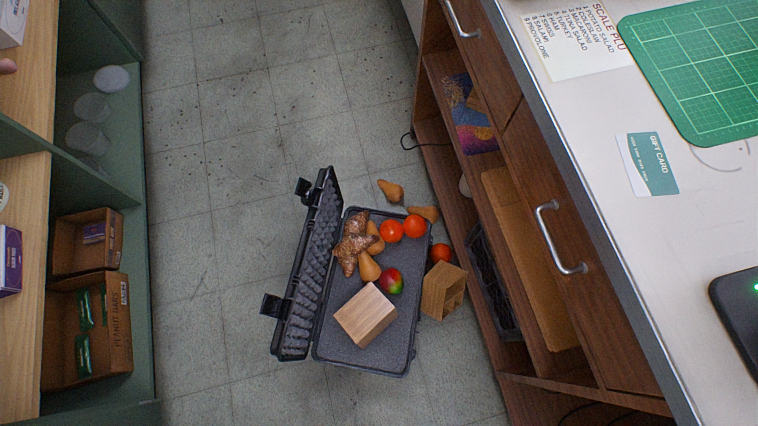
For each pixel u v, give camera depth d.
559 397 1.094
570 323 0.802
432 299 1.179
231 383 1.216
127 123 1.415
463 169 0.975
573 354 0.816
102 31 1.362
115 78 1.486
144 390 1.101
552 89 0.497
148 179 1.464
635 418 1.075
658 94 0.491
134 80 1.482
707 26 0.531
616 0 0.552
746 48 0.517
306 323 1.061
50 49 1.054
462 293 1.234
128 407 0.964
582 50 0.519
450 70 1.077
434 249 1.304
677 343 0.388
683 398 0.378
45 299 1.119
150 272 1.339
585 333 0.575
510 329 1.027
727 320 0.386
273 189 1.451
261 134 1.534
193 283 1.326
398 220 1.271
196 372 1.227
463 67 1.080
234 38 1.707
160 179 1.465
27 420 0.720
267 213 1.417
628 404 0.511
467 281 1.209
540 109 0.507
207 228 1.396
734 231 0.430
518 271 0.863
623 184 0.450
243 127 1.546
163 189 1.450
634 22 0.533
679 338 0.390
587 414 1.079
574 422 1.072
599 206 0.441
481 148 0.988
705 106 0.484
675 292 0.406
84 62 1.457
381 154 1.503
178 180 1.463
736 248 0.423
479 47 0.699
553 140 0.494
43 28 1.080
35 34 1.073
